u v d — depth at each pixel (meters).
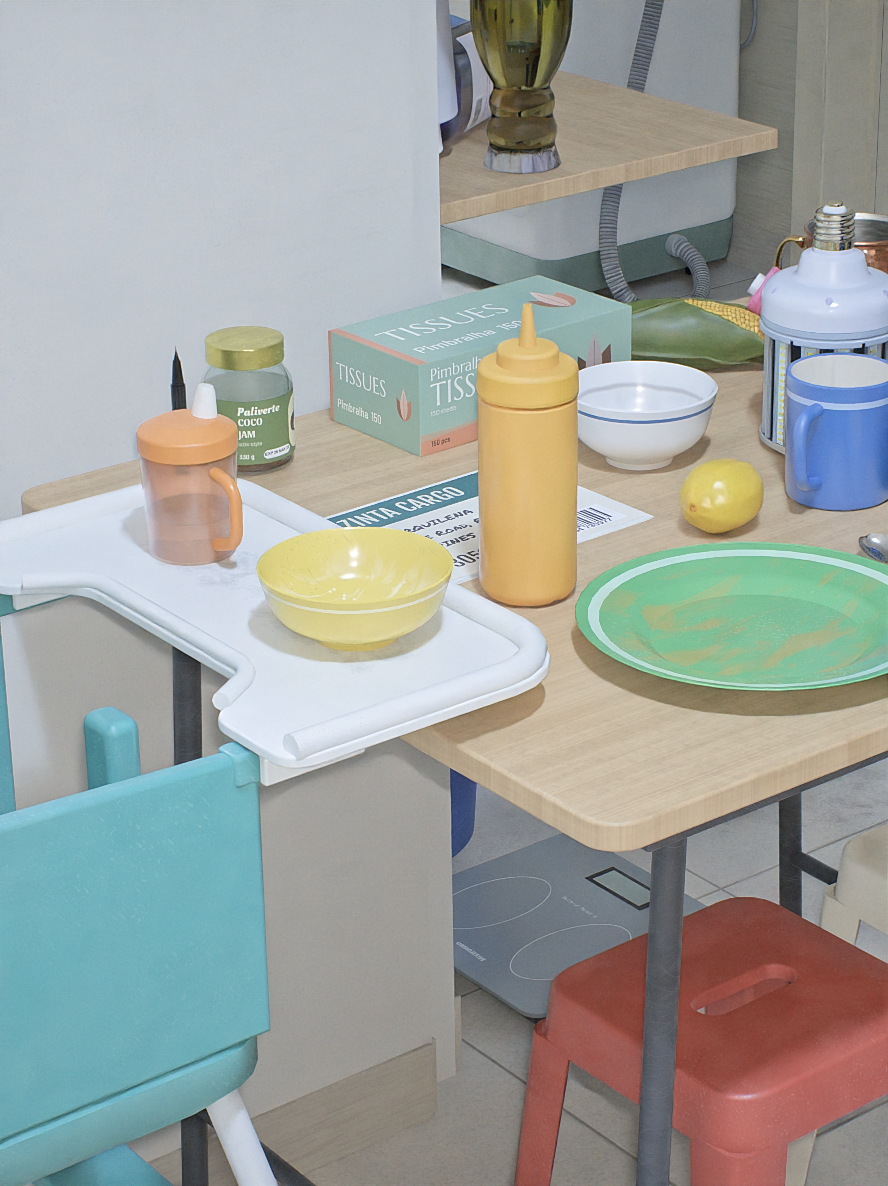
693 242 5.064
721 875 3.141
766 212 5.114
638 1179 1.896
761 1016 2.030
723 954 2.108
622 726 1.796
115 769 1.855
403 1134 2.698
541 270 4.898
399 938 2.631
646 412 2.150
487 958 2.936
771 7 4.973
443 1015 2.755
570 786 1.723
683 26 4.890
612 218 4.817
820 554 1.991
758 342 2.383
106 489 2.185
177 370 2.097
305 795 2.508
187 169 2.236
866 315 2.157
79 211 2.189
